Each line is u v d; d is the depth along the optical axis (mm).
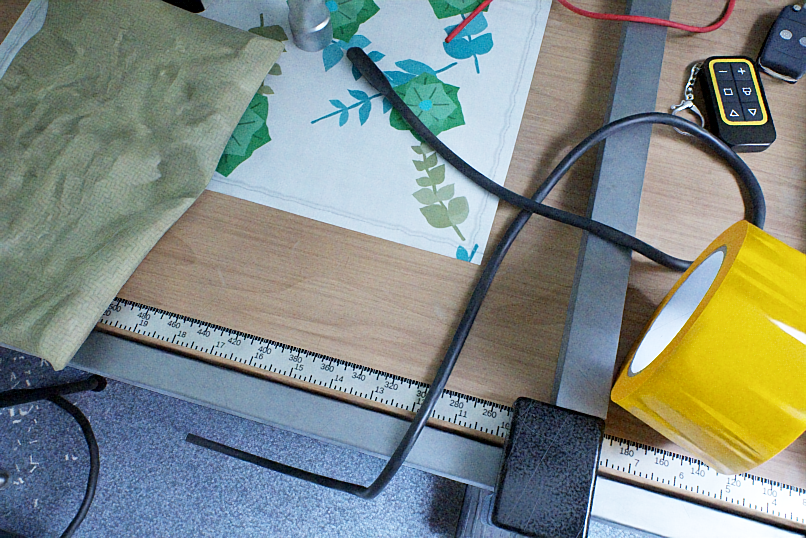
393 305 379
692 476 341
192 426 1233
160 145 411
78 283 360
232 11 465
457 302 380
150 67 428
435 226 398
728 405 264
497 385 361
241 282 385
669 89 438
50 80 439
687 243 394
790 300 260
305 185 410
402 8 465
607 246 371
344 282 385
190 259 391
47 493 1187
